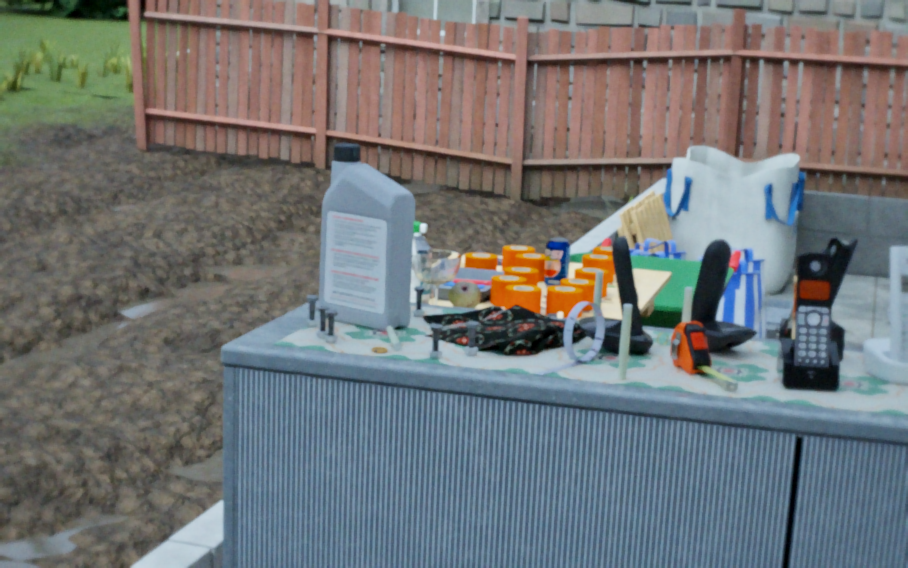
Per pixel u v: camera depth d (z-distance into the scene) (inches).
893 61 472.24
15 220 395.12
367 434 81.34
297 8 529.73
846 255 83.48
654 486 77.25
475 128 518.76
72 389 254.57
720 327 84.64
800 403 75.69
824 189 488.42
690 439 76.27
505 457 79.31
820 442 74.37
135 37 542.33
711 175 308.57
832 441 74.18
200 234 406.42
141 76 545.87
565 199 530.28
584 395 77.31
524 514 79.58
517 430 78.85
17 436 218.60
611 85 502.61
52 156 519.28
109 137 570.55
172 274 365.64
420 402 80.13
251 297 340.54
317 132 531.71
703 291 85.32
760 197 305.87
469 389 79.04
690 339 80.81
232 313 311.71
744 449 75.55
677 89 496.60
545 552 79.62
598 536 78.61
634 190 506.66
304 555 83.78
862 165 483.39
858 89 479.43
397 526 81.81
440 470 80.50
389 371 80.15
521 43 502.72
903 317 80.24
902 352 80.35
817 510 75.01
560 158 512.09
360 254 87.58
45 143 551.58
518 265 153.76
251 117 541.73
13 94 728.41
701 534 76.98
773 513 75.70
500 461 79.43
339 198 87.96
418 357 81.90
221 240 407.59
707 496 76.54
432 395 79.87
